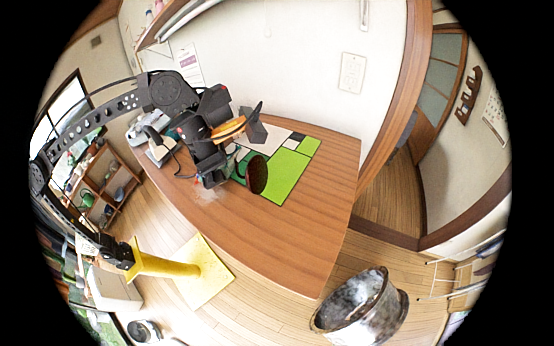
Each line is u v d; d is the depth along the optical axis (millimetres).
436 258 484
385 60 199
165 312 515
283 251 244
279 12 221
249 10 235
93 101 504
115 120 916
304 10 193
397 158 1297
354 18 153
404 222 832
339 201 297
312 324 405
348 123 416
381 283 468
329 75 330
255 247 253
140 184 1406
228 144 461
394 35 125
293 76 391
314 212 289
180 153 466
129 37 372
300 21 228
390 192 1043
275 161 388
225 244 259
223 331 497
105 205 987
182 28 332
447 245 349
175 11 159
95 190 741
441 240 396
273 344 434
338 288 648
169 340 311
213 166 264
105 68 442
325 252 232
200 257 859
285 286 200
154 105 143
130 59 645
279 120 528
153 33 234
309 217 283
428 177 868
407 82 256
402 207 923
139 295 531
